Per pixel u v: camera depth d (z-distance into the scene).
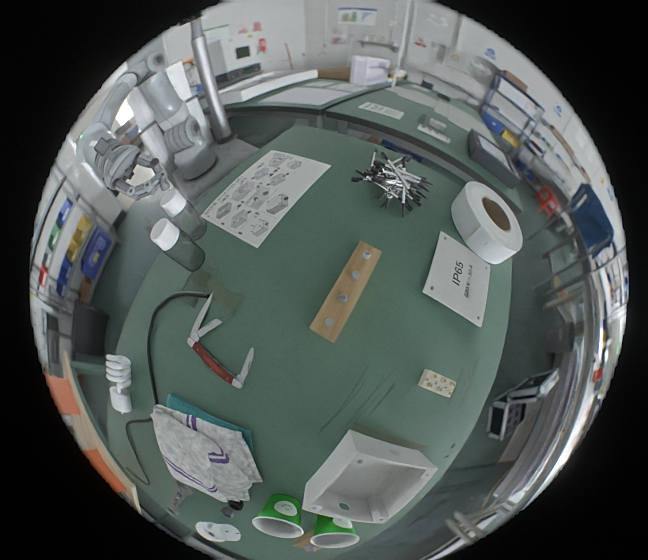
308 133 0.356
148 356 0.178
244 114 0.555
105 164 0.078
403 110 0.470
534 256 1.216
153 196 1.362
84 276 0.775
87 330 0.561
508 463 0.472
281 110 0.470
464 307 0.206
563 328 0.669
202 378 0.183
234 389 0.183
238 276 0.231
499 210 0.241
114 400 0.103
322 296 0.225
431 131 0.389
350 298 0.200
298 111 0.457
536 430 0.502
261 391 0.184
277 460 0.152
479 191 0.238
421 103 0.554
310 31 1.077
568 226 1.406
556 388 0.555
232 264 0.236
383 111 0.438
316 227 0.258
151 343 0.191
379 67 0.621
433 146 0.373
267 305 0.219
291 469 0.147
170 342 0.195
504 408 0.617
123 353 0.175
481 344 0.204
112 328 0.855
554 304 0.843
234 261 0.238
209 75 0.231
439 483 0.572
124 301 0.952
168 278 0.227
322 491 0.100
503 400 0.690
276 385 0.188
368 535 0.079
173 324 0.204
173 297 0.213
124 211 1.247
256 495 0.122
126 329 0.191
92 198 0.647
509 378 0.825
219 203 0.274
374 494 0.128
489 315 0.218
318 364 0.198
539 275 1.137
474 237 0.235
